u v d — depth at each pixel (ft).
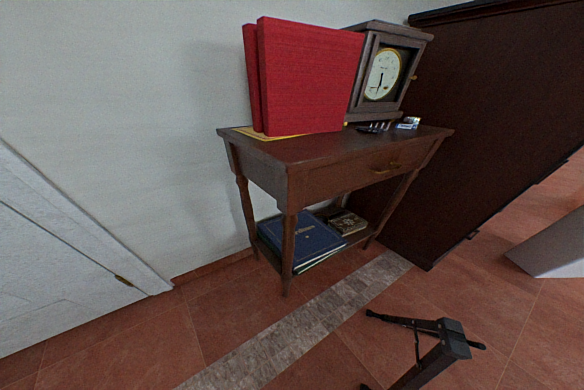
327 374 1.874
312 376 1.858
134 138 1.337
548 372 1.931
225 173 1.917
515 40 1.460
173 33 1.114
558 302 2.576
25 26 0.860
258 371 1.880
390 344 2.106
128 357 1.948
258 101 1.229
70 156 1.220
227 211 2.272
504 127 1.697
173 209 1.866
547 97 1.457
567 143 1.475
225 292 2.578
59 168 1.229
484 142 1.841
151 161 1.488
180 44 1.159
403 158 1.630
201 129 1.532
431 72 1.927
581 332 2.261
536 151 1.613
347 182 1.378
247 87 1.513
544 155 1.589
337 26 1.579
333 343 2.100
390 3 1.693
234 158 1.603
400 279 2.822
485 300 2.574
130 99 1.198
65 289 1.789
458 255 3.259
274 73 1.020
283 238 1.489
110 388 1.750
